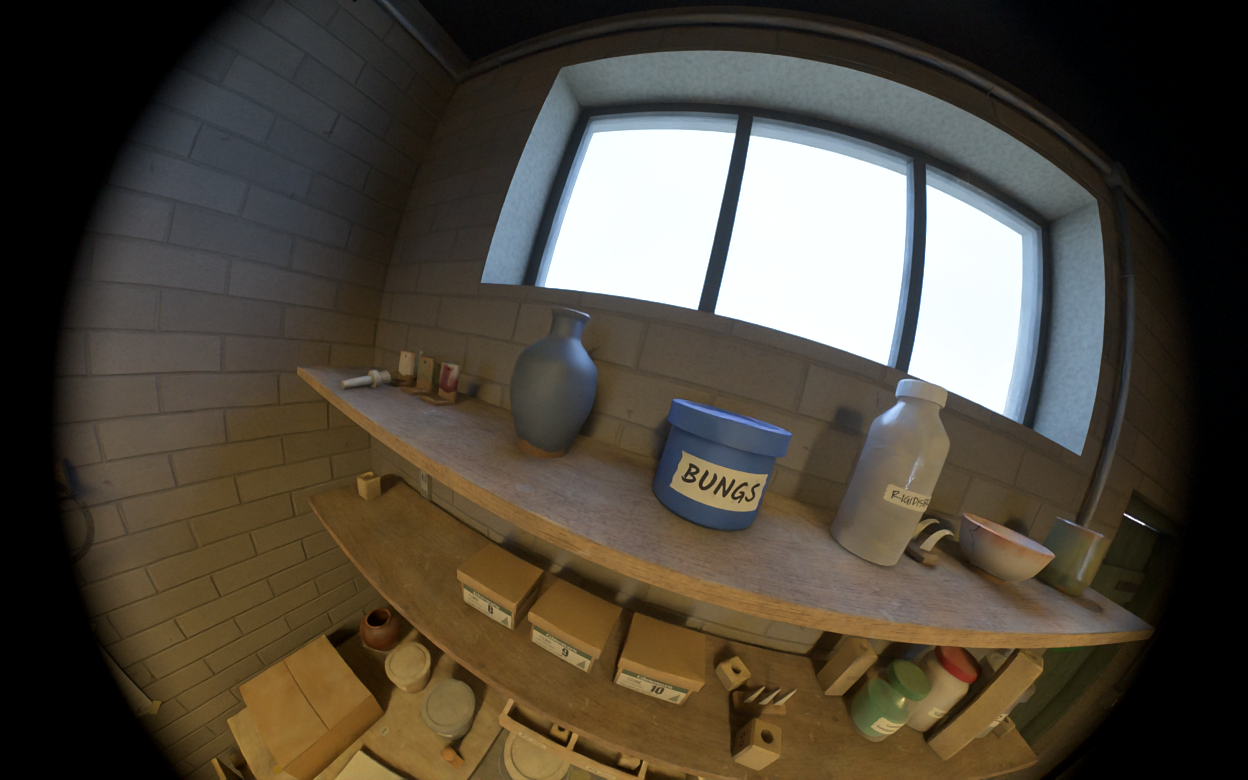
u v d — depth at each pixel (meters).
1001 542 0.125
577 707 0.213
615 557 0.146
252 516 0.292
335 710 0.260
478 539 0.446
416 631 0.639
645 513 0.196
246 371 0.265
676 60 0.283
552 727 0.336
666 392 0.348
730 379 0.323
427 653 0.524
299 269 0.310
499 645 0.263
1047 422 0.214
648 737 0.190
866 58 0.174
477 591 0.289
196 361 0.173
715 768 0.158
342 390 0.258
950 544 0.218
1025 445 0.192
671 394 0.346
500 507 0.167
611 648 0.303
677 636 0.278
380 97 0.273
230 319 0.216
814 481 0.305
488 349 0.422
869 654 0.222
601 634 0.263
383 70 0.238
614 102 0.408
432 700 0.403
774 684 0.264
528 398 0.225
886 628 0.103
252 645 0.237
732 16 0.204
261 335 0.278
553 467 0.238
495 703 0.521
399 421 0.230
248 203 0.175
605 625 0.277
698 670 0.232
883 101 0.213
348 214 0.356
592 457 0.291
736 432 0.172
